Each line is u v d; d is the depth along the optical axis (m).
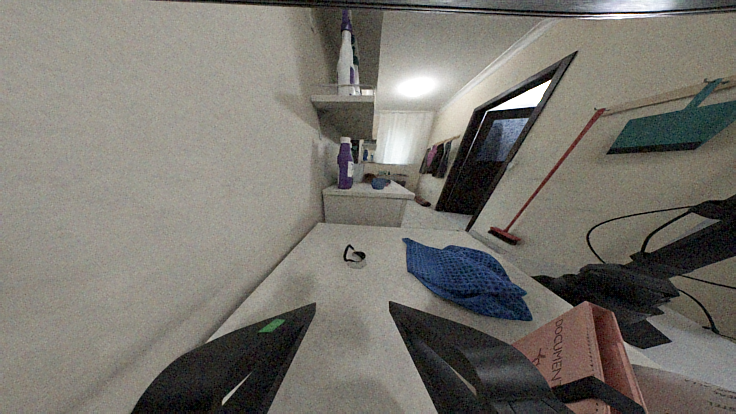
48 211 0.085
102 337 0.108
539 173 1.141
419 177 3.870
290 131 0.324
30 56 0.077
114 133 0.104
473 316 0.209
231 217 0.202
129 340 0.121
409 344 0.077
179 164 0.142
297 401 0.128
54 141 0.085
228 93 0.181
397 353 0.164
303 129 0.383
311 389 0.136
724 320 0.524
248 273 0.243
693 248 0.243
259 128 0.236
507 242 1.255
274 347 0.059
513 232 1.295
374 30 0.466
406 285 0.260
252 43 0.208
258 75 0.224
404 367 0.153
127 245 0.115
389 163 3.837
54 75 0.083
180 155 0.142
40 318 0.086
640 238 0.699
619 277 0.319
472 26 1.234
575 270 0.520
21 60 0.075
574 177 0.944
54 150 0.085
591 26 0.935
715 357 0.281
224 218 0.192
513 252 1.278
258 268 0.266
